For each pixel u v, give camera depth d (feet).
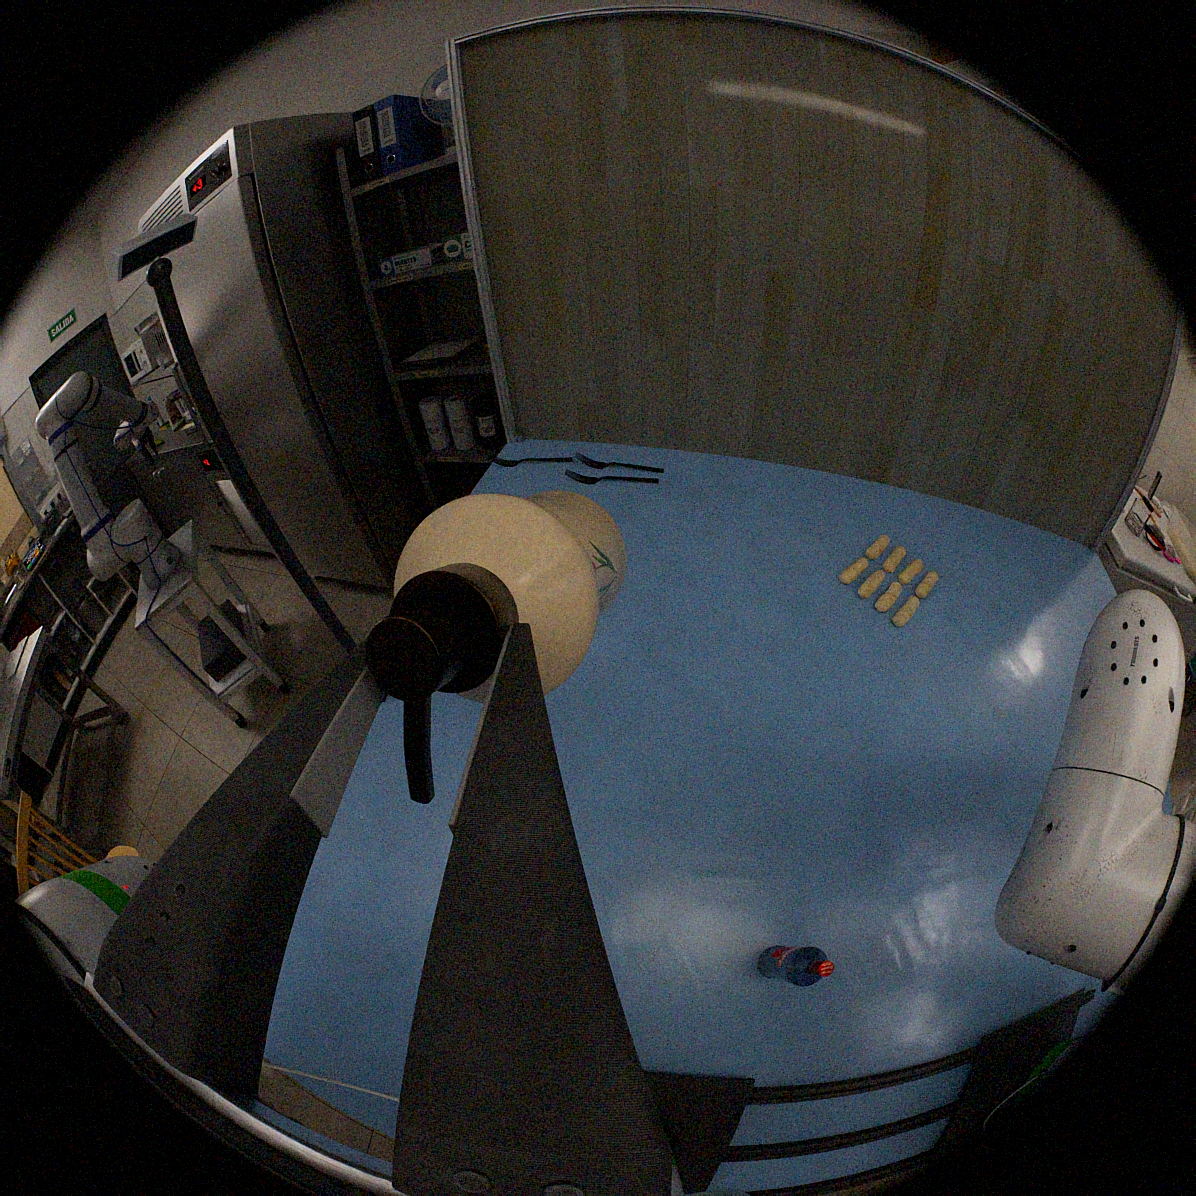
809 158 1.396
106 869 0.419
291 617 6.211
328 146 2.320
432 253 3.516
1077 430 1.796
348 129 2.376
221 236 2.113
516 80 1.276
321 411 3.953
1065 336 1.392
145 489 6.188
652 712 1.914
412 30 1.509
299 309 3.173
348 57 1.665
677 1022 1.089
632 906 1.403
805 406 2.644
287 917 0.180
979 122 0.607
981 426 2.220
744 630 2.149
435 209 3.878
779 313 2.226
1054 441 1.976
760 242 1.915
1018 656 1.853
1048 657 1.806
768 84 1.066
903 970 1.044
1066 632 1.887
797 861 1.441
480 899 0.171
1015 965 0.838
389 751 1.845
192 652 5.864
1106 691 0.435
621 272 2.277
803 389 2.559
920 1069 0.655
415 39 1.666
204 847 0.165
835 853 1.434
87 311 3.617
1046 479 2.216
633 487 2.915
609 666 2.076
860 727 1.763
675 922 1.349
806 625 2.139
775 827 1.542
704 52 0.974
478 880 0.180
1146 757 0.295
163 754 4.575
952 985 0.916
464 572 0.358
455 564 0.384
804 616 2.174
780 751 1.744
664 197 1.840
